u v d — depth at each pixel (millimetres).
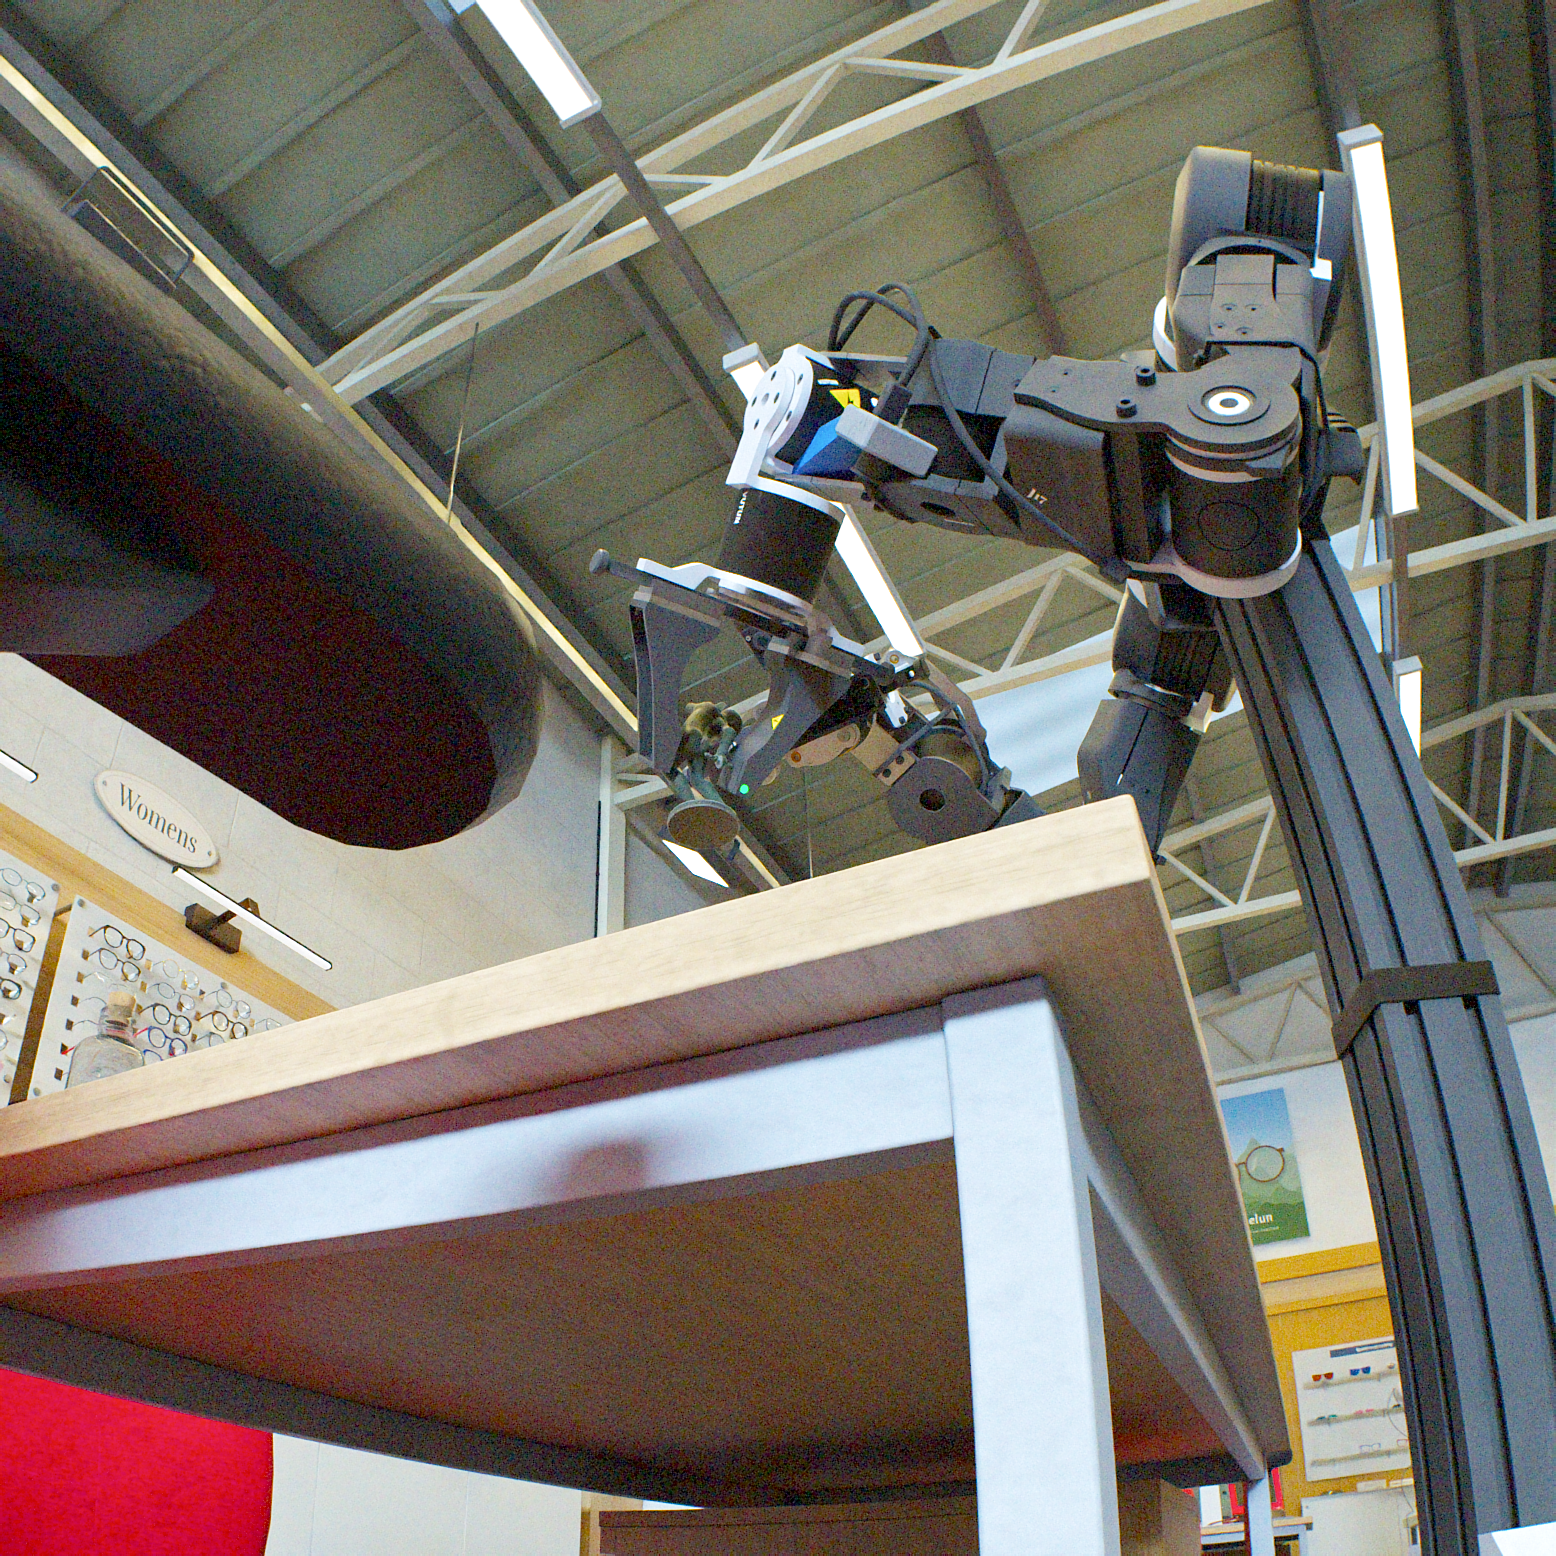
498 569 3119
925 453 516
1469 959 477
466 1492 3273
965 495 512
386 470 2783
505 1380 915
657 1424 1114
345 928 3867
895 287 527
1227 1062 8302
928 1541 1115
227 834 3484
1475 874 7527
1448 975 474
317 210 3487
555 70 2573
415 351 3493
